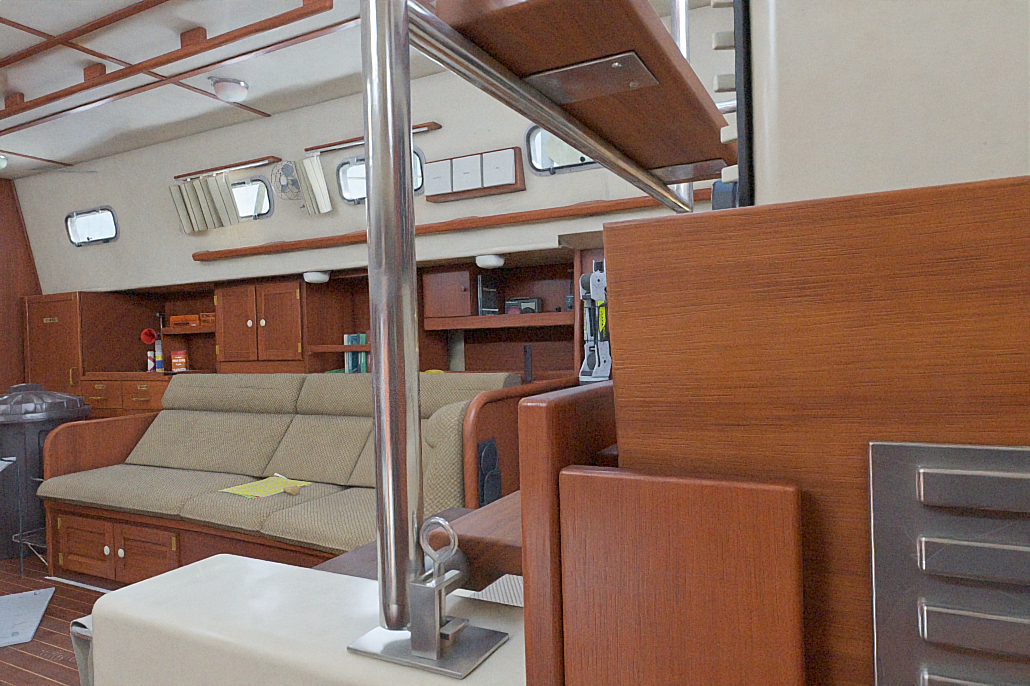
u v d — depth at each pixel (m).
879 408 0.162
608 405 0.229
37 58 2.283
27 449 3.034
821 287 0.167
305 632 0.466
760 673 0.165
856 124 0.281
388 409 0.434
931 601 0.156
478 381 2.416
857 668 0.165
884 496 0.160
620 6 0.486
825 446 0.168
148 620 0.512
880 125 0.277
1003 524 0.149
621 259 0.191
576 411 0.204
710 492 0.170
